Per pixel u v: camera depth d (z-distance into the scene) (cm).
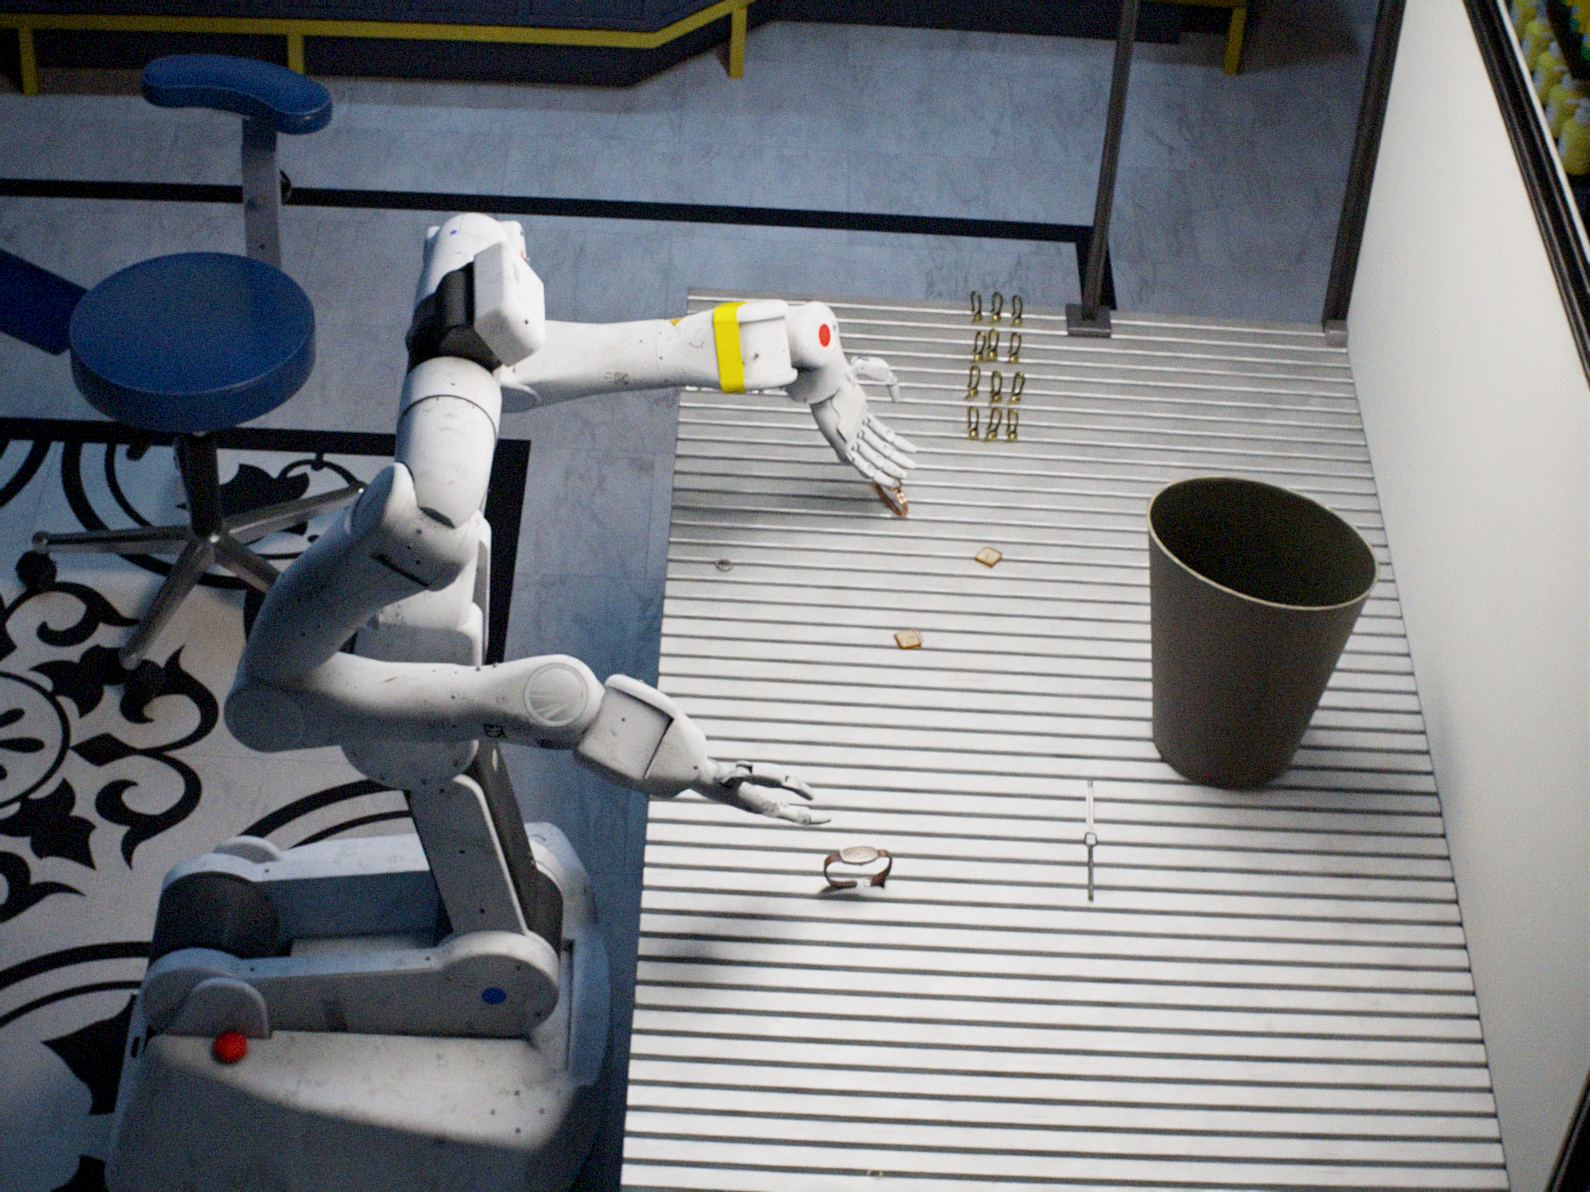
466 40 598.7
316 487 503.3
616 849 442.8
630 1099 303.5
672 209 571.8
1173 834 336.2
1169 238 572.9
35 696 461.1
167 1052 360.0
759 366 348.7
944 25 628.5
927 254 564.3
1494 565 322.6
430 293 315.1
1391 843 336.5
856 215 573.2
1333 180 592.4
